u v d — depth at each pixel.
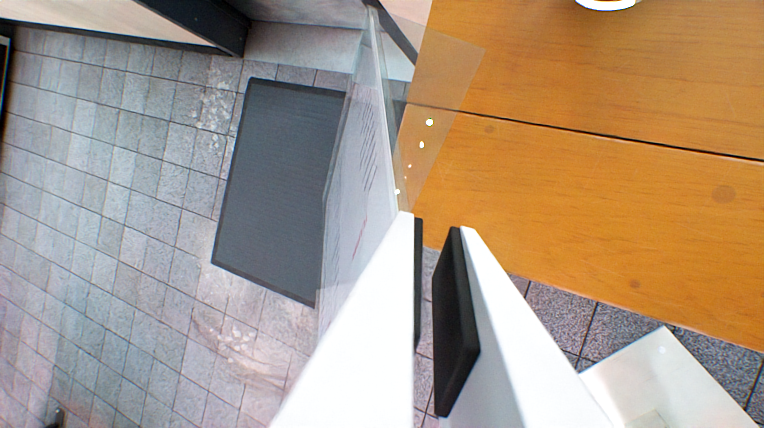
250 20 1.636
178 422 1.860
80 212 2.159
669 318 0.304
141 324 1.961
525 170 0.346
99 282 2.097
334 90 1.492
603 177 0.322
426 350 1.355
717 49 0.291
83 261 2.152
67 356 2.220
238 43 1.628
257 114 1.640
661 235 0.306
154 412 1.928
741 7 0.286
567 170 0.332
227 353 1.729
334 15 1.352
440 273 0.069
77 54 2.153
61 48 2.213
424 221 0.384
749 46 0.284
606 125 0.320
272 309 1.624
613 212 0.319
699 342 1.047
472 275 0.055
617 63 0.317
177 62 1.839
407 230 0.062
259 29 1.632
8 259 2.466
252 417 1.675
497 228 0.356
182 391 1.847
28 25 2.265
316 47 1.519
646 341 1.083
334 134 1.488
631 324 1.109
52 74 2.251
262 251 1.635
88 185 2.128
